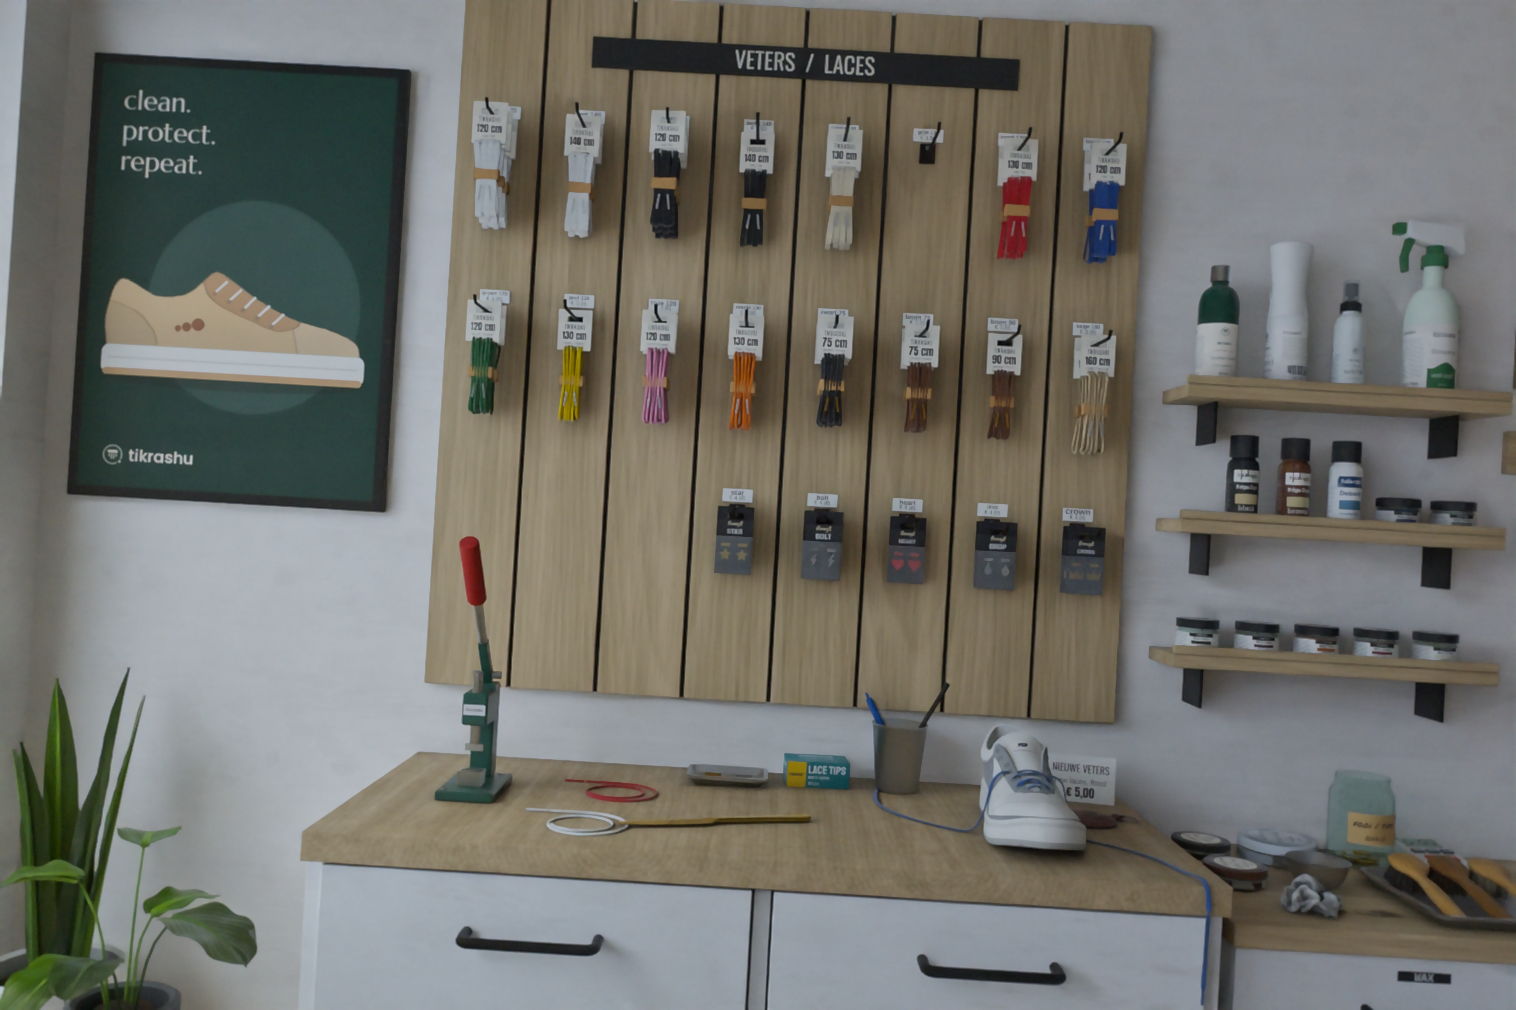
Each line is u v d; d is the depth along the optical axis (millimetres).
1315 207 1742
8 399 1668
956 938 1299
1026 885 1292
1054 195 1725
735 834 1389
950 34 1728
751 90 1730
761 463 1724
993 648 1718
